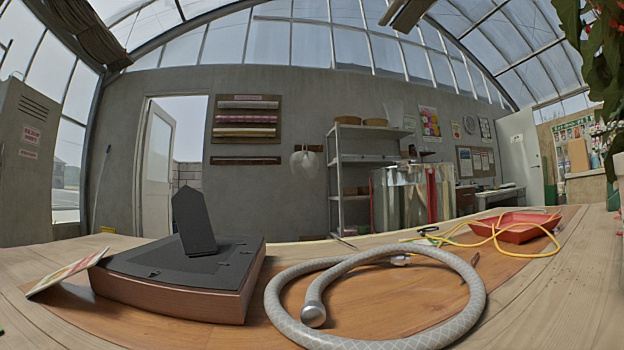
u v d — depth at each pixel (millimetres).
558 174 2408
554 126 2465
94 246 262
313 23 2500
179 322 136
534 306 97
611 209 157
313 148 2148
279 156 2058
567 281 96
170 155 2568
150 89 1841
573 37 84
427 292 197
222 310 150
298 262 356
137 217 1700
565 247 164
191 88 1961
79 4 641
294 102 2196
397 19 2449
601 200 511
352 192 1844
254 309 186
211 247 261
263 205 1964
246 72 2128
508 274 175
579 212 271
